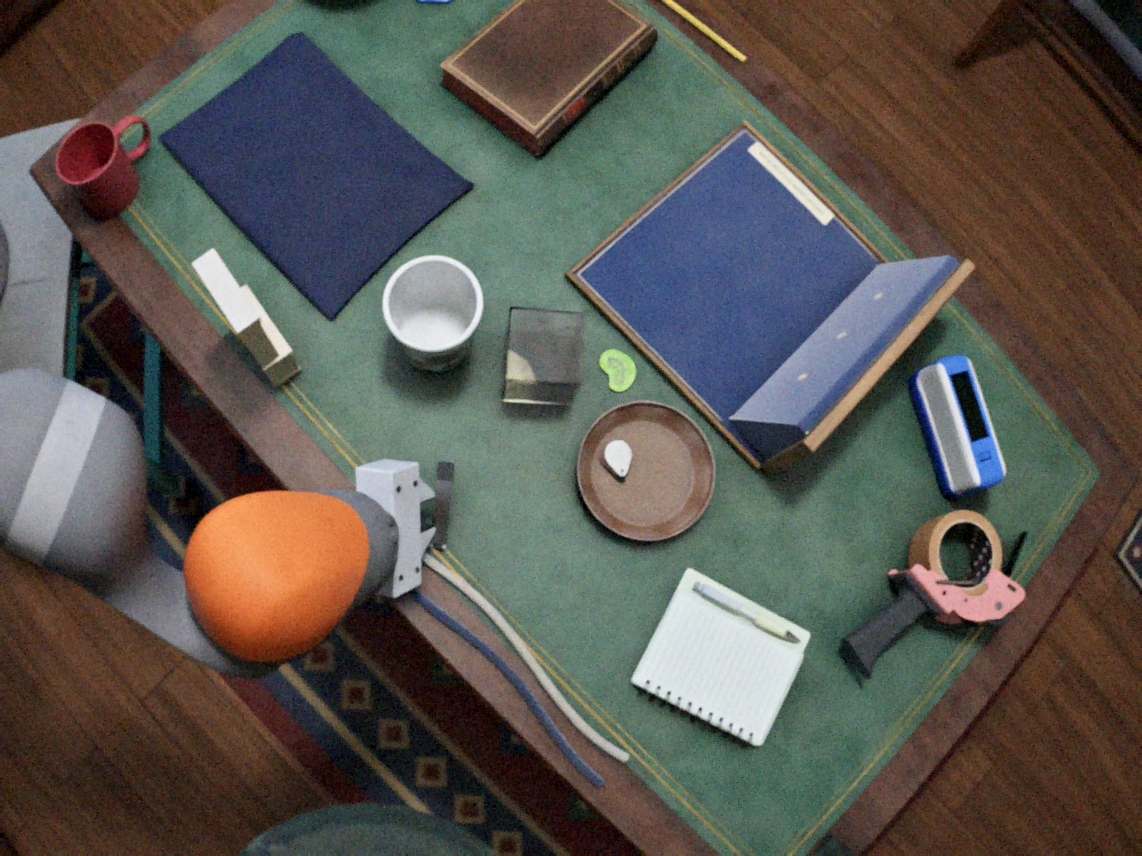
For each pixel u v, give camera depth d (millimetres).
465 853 466
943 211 1992
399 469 844
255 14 1057
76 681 1578
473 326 893
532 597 967
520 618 962
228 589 630
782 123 1112
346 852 446
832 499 1027
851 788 969
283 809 1590
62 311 1065
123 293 972
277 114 1015
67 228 1085
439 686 1666
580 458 977
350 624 1667
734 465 1020
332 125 1020
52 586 1605
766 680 968
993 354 1090
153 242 986
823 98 2007
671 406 998
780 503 1019
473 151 1052
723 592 991
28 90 1781
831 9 2067
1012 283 1983
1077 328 1988
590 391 1016
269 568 637
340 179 1009
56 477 563
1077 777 1786
